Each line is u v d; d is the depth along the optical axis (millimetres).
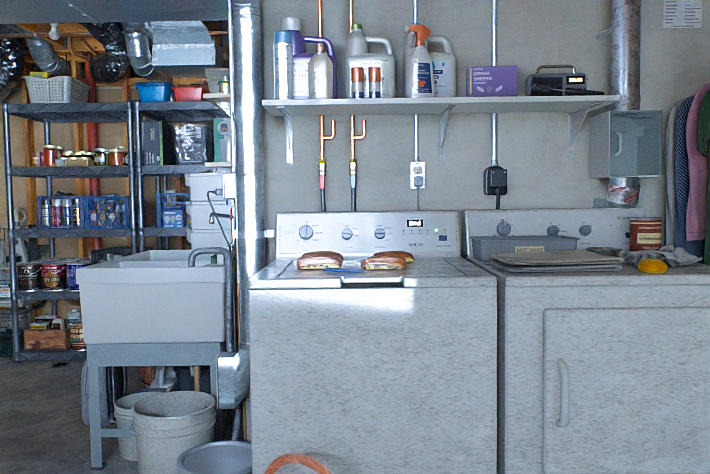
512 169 2391
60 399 3481
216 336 2512
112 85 4910
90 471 2546
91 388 2540
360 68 2104
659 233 2096
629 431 1633
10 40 4342
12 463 2633
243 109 2255
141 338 2515
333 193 2401
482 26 2360
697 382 1625
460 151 2388
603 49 2362
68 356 4274
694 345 1619
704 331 1616
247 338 2307
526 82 2271
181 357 2527
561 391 1588
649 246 2091
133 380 3833
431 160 2391
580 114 2266
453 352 1666
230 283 2436
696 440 1634
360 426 1680
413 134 2385
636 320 1616
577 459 1639
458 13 2357
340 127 2385
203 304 2500
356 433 1681
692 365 1622
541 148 2386
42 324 4354
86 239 5010
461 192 2398
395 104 2092
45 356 4275
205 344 2524
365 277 1672
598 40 2360
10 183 4205
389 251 2019
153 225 4715
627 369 1624
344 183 2398
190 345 2524
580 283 1645
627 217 2257
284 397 1676
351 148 2354
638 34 2218
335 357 1669
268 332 1666
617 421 1632
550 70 2368
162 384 3148
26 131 4885
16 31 4271
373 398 1675
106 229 4220
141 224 4208
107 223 4260
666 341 1619
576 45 2362
